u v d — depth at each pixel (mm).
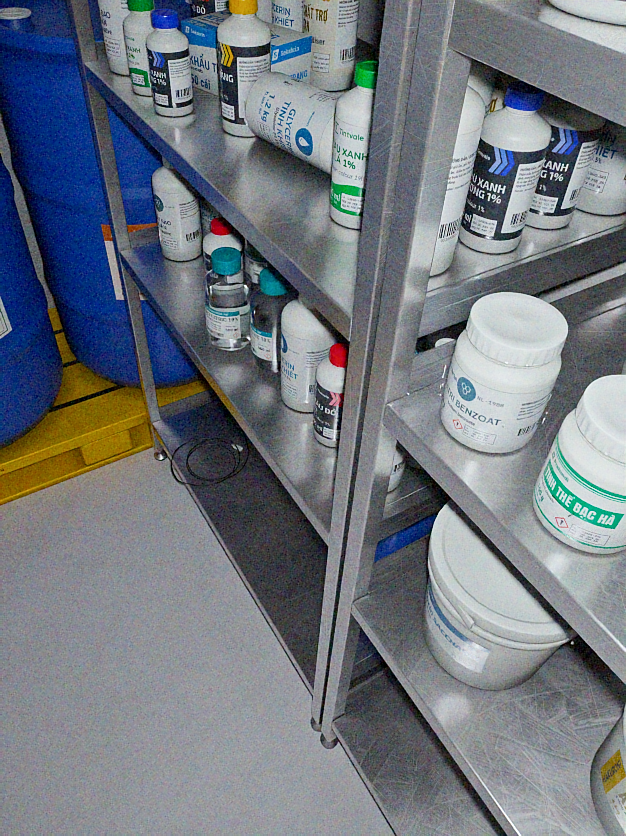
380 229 572
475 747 821
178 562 1704
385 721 1287
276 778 1354
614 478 489
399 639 918
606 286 816
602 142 788
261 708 1452
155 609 1609
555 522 550
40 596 1621
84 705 1442
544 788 791
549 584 543
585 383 704
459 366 592
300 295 984
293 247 762
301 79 1050
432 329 705
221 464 1732
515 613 735
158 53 951
